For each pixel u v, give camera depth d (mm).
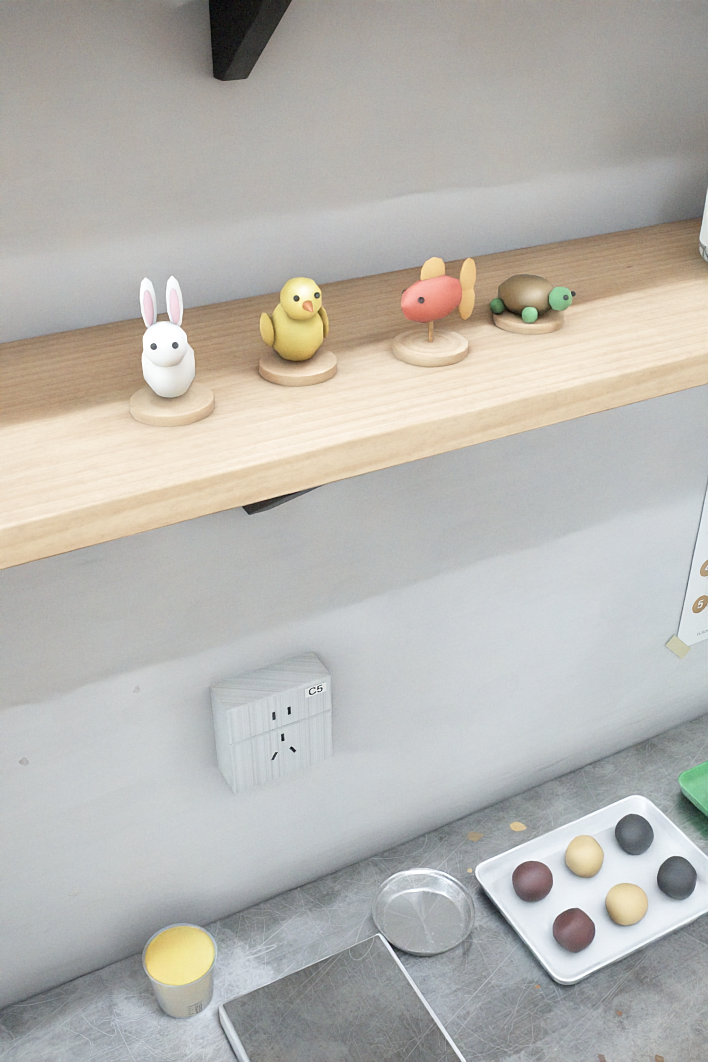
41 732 762
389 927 943
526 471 867
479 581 903
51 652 734
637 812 1049
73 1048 846
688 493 980
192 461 494
